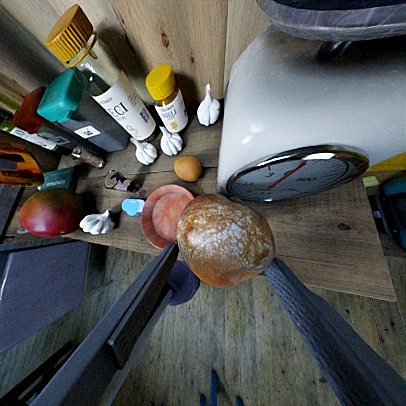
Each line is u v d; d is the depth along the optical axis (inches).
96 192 11.41
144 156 8.95
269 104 2.25
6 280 24.44
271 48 2.56
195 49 6.57
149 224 7.99
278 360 27.85
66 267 34.02
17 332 24.51
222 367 30.77
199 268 2.58
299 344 27.39
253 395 27.81
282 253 5.74
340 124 2.01
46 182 13.39
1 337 22.76
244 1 5.02
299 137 2.29
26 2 5.34
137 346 16.50
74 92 6.91
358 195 5.35
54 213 7.97
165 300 25.81
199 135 9.07
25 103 8.91
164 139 8.16
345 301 26.69
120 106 7.08
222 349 31.64
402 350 22.87
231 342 31.38
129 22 5.75
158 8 5.32
